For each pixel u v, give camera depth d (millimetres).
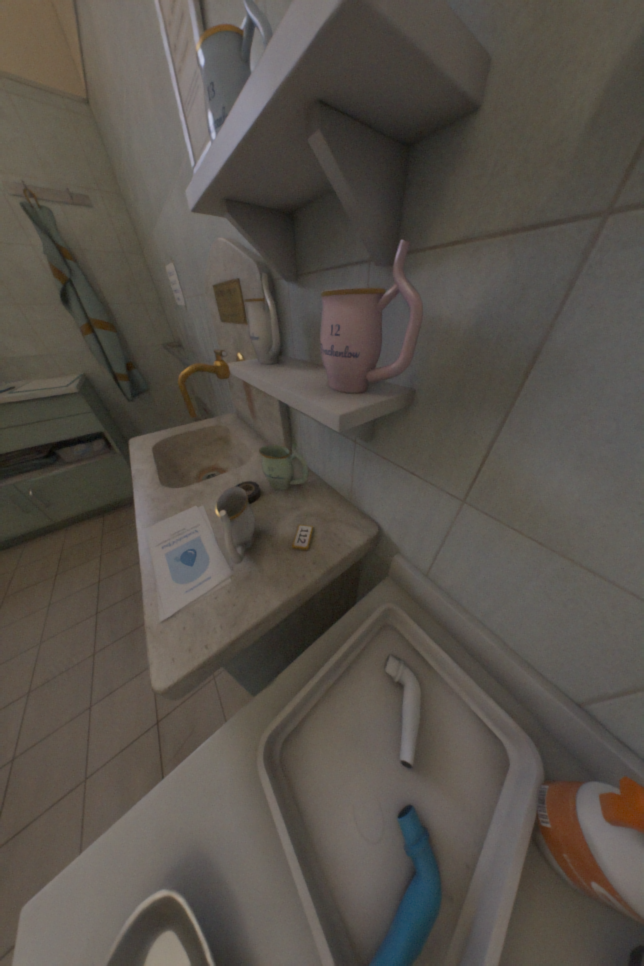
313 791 257
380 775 265
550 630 258
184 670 271
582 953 192
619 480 174
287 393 286
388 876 218
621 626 206
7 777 714
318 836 235
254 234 317
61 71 1028
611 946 194
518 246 171
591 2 120
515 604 281
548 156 147
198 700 847
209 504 501
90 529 1524
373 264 266
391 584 448
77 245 1263
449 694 318
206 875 221
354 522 452
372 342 228
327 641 374
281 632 468
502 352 202
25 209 1082
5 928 539
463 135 173
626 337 149
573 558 216
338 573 403
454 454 272
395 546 435
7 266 1168
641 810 140
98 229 1280
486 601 314
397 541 424
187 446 821
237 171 228
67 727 798
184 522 457
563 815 204
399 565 417
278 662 538
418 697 301
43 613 1103
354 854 227
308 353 430
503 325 195
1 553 1384
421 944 185
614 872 168
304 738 288
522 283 177
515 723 278
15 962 193
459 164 180
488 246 184
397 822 240
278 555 395
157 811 250
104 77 780
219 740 290
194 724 798
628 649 208
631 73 118
